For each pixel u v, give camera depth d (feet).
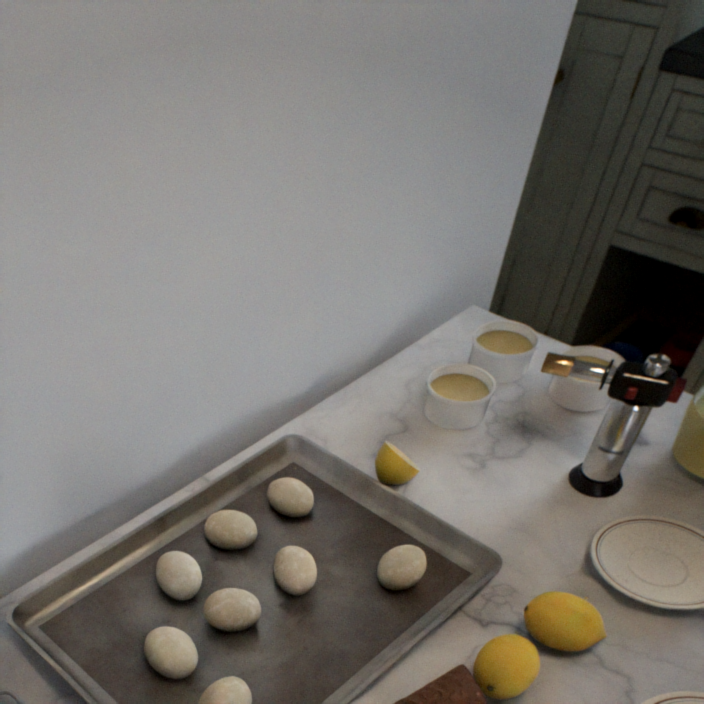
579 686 2.577
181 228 2.644
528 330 3.673
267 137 2.702
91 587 2.860
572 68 6.705
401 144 3.214
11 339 2.416
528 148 3.903
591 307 7.891
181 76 2.360
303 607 2.792
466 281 4.188
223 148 2.596
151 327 2.784
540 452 3.340
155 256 2.629
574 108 6.844
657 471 3.248
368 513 3.104
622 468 3.265
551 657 2.653
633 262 7.980
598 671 2.615
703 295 8.650
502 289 8.077
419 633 2.617
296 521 3.078
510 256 7.838
